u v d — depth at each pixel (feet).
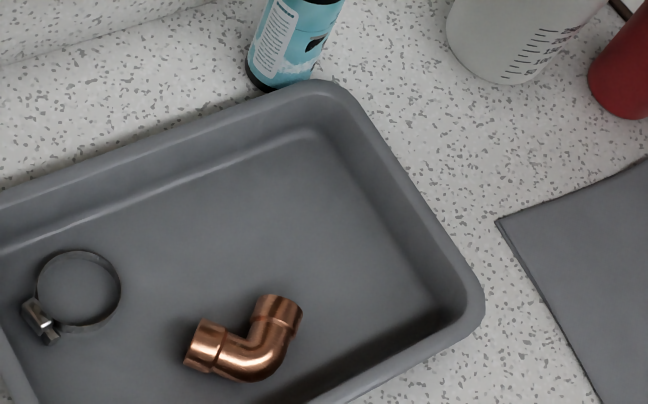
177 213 1.832
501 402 1.839
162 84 1.966
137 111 1.922
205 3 2.084
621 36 2.154
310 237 1.883
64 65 1.926
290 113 1.921
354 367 1.781
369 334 1.821
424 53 2.184
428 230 1.836
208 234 1.829
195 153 1.837
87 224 1.774
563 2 1.933
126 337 1.697
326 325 1.807
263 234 1.859
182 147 1.798
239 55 2.048
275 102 1.875
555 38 2.047
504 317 1.926
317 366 1.765
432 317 1.867
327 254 1.875
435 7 2.257
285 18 1.830
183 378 1.690
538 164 2.124
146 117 1.921
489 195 2.052
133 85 1.947
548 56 2.123
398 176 1.871
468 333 1.755
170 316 1.736
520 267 1.989
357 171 1.942
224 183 1.888
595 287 2.006
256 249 1.841
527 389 1.866
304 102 1.919
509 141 2.132
